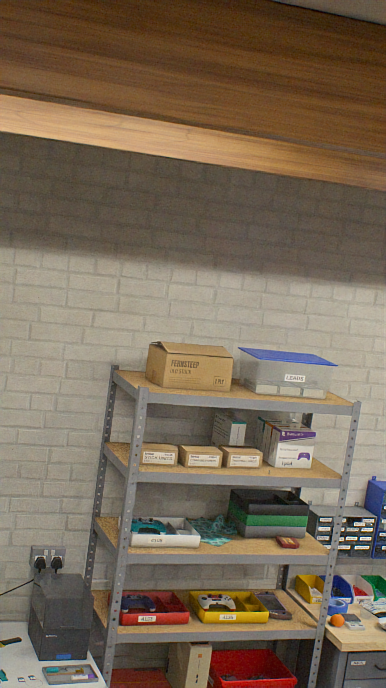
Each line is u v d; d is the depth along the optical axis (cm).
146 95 165.1
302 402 413.5
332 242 454.6
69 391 426.0
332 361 465.5
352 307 464.1
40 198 407.4
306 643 471.8
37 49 158.0
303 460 435.0
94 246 418.3
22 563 432.8
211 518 459.3
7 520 427.0
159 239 427.3
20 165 402.4
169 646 452.1
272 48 170.8
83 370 426.3
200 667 432.3
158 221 425.7
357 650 428.6
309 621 443.3
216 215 433.8
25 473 425.9
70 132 311.2
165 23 164.0
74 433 430.1
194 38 166.0
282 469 428.8
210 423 450.5
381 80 178.6
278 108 173.1
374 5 162.9
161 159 421.2
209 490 456.2
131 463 392.7
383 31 177.1
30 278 411.8
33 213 407.6
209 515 458.6
